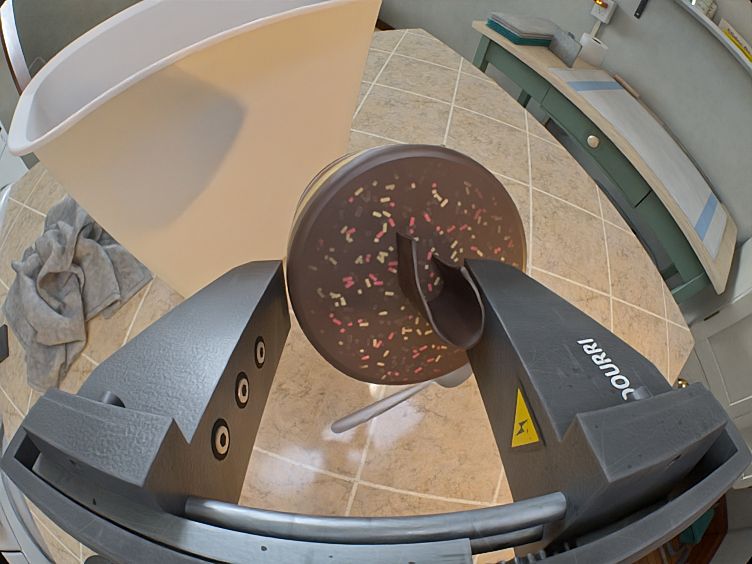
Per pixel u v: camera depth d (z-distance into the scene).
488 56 0.942
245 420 0.068
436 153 0.098
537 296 0.085
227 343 0.067
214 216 0.254
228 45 0.140
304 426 0.344
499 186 0.105
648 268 0.509
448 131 0.573
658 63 0.711
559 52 0.816
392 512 0.312
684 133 0.769
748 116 0.447
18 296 0.320
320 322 0.107
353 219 0.099
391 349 0.116
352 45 0.207
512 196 0.523
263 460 0.321
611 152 0.740
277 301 0.100
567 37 0.753
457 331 0.092
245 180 0.249
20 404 0.262
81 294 0.356
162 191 0.190
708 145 0.688
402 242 0.097
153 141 0.155
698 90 0.613
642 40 0.710
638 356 0.060
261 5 0.256
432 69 0.674
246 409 0.070
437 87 0.639
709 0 0.259
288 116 0.226
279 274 0.103
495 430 0.073
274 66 0.177
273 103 0.204
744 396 0.488
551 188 0.549
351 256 0.102
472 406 0.374
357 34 0.200
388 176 0.097
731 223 0.668
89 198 0.152
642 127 0.735
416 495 0.323
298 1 0.260
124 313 0.364
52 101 0.147
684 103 0.703
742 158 0.557
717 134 0.627
